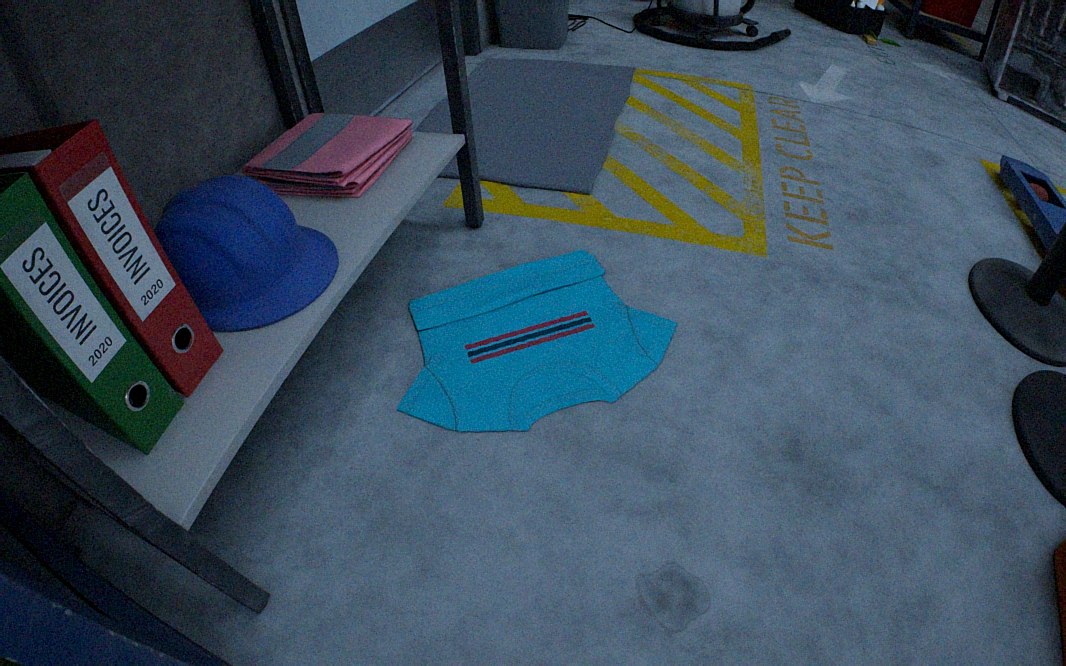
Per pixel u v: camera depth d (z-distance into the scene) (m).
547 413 0.784
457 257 1.042
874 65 1.827
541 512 0.683
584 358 0.848
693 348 0.851
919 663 0.485
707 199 1.133
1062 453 0.602
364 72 1.415
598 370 0.830
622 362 0.837
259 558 0.651
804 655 0.523
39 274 0.355
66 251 0.378
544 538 0.659
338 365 0.875
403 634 0.583
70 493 0.655
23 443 0.547
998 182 1.200
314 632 0.584
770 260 0.986
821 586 0.576
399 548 0.659
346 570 0.640
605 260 1.009
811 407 0.756
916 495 0.636
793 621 0.553
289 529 0.680
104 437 0.529
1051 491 0.589
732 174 1.203
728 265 0.982
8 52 0.459
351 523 0.685
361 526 0.681
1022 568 0.528
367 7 1.335
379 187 0.831
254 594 0.578
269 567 0.642
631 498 0.687
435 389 0.825
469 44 1.840
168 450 0.515
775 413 0.755
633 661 0.546
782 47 1.909
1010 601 0.503
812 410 0.752
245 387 0.569
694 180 1.188
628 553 0.637
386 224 0.758
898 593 0.550
